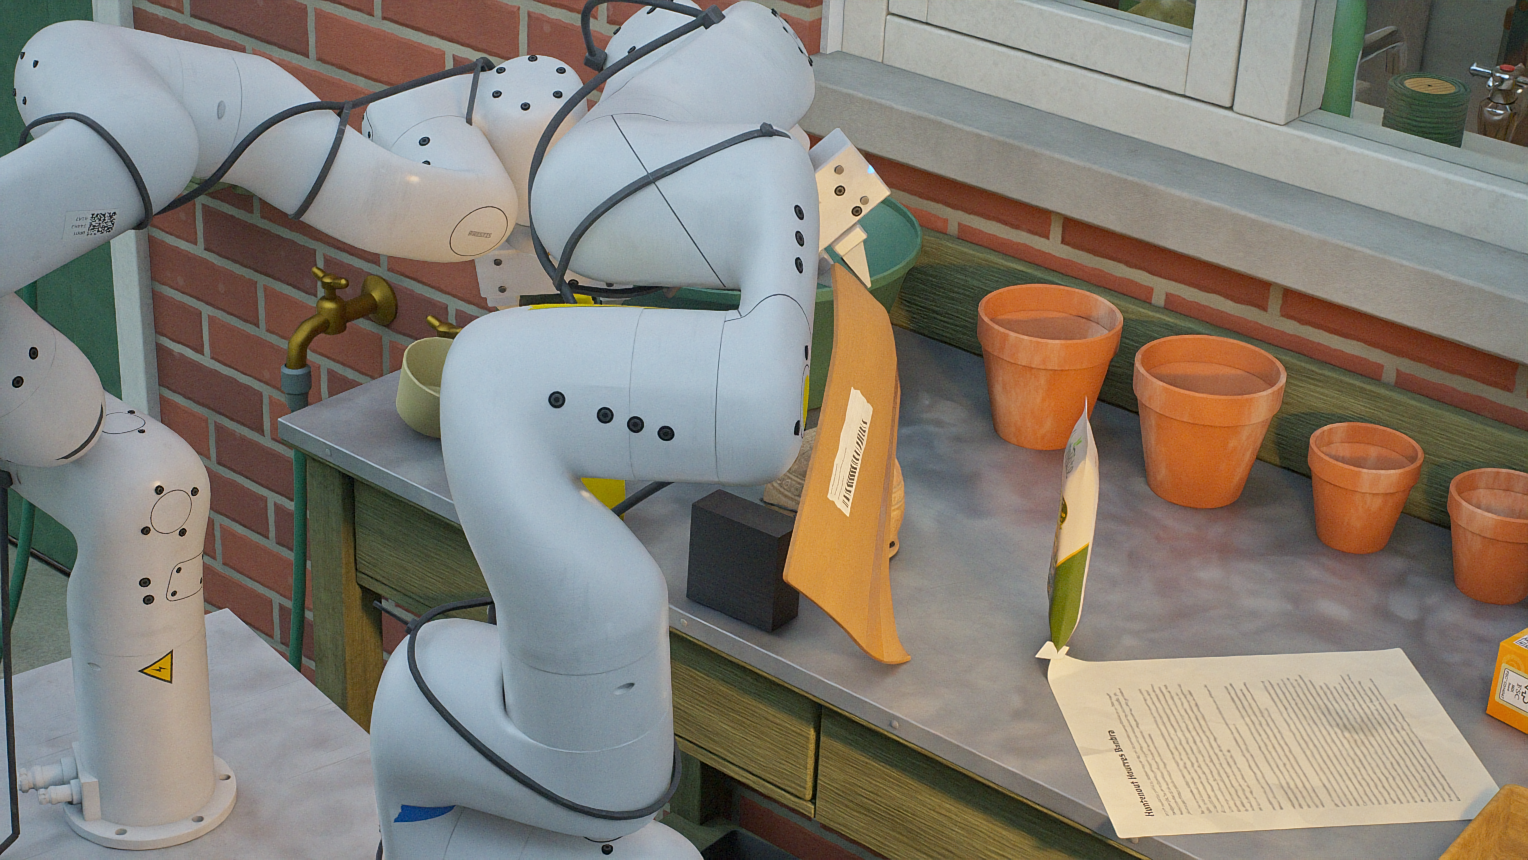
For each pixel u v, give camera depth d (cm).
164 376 326.4
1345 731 177.6
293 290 302.4
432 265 284.0
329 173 160.7
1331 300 203.9
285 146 160.1
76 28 152.7
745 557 185.1
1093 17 221.6
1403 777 172.7
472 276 280.1
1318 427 210.9
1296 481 212.5
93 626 174.4
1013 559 198.0
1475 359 202.7
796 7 237.1
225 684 200.9
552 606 118.3
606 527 120.2
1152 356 209.6
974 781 178.3
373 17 276.9
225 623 209.3
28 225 146.2
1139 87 220.1
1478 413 204.1
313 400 306.9
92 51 150.6
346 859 180.9
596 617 118.8
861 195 164.5
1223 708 179.6
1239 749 174.9
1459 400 204.9
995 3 227.0
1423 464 205.5
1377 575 198.4
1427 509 206.6
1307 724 178.2
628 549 120.6
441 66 272.2
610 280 127.1
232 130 157.7
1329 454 203.9
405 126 169.3
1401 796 170.6
